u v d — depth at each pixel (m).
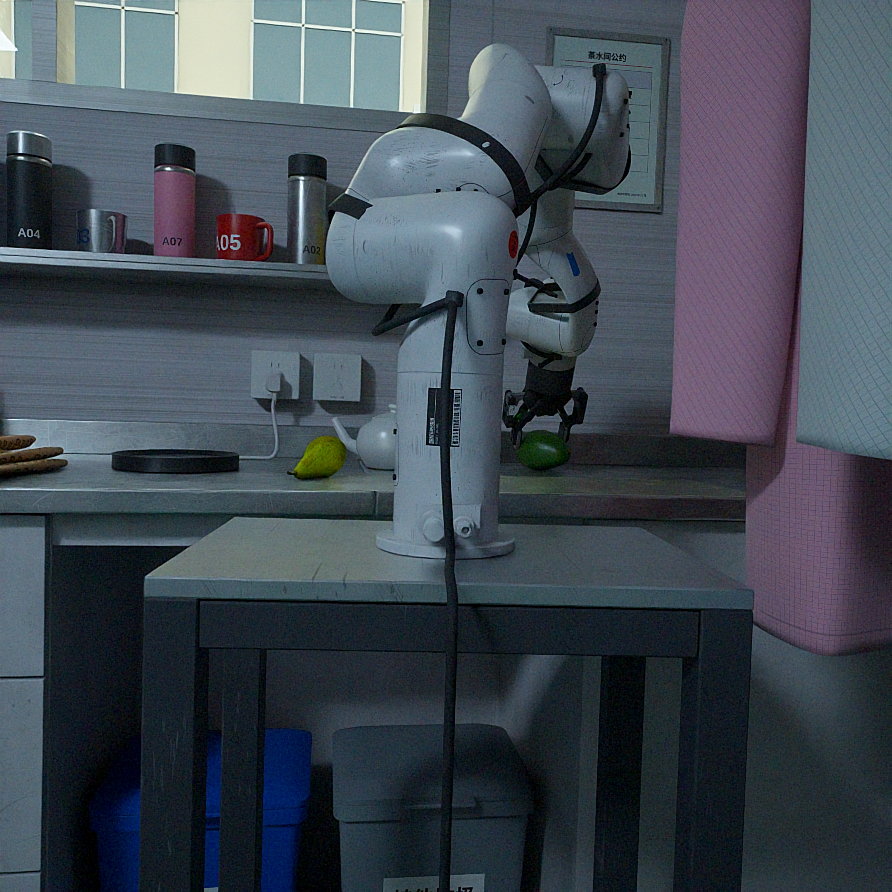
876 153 0.533
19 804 0.992
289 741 1.306
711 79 0.743
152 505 0.968
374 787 1.168
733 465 1.633
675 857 0.652
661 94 1.580
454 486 0.699
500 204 0.701
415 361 0.704
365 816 1.153
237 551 0.694
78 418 1.477
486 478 0.712
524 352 1.303
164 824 0.602
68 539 1.000
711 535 1.093
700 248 0.743
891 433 0.524
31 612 0.982
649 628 0.609
